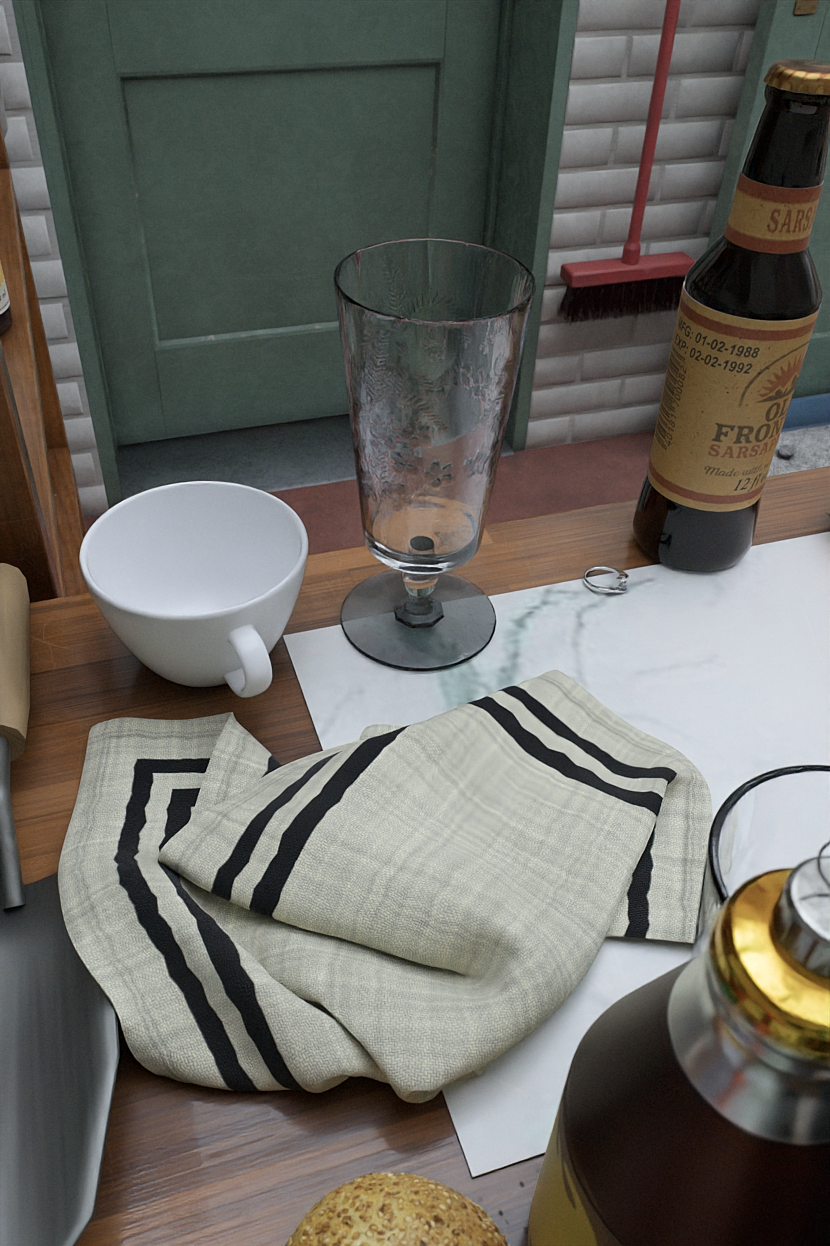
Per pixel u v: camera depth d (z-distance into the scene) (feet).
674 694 1.559
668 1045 0.686
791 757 1.473
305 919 1.190
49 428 4.280
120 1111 1.079
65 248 5.735
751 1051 0.615
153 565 1.600
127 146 6.231
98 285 6.691
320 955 1.144
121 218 6.475
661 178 6.605
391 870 1.186
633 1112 0.707
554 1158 0.820
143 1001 1.088
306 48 6.195
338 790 1.275
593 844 1.294
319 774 1.306
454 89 6.616
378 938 1.161
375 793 1.277
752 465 1.649
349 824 1.235
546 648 1.625
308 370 7.553
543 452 7.639
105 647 1.598
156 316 6.982
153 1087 1.098
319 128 6.545
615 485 7.347
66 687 1.531
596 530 1.870
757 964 0.605
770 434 1.625
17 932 1.209
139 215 6.515
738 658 1.623
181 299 6.962
